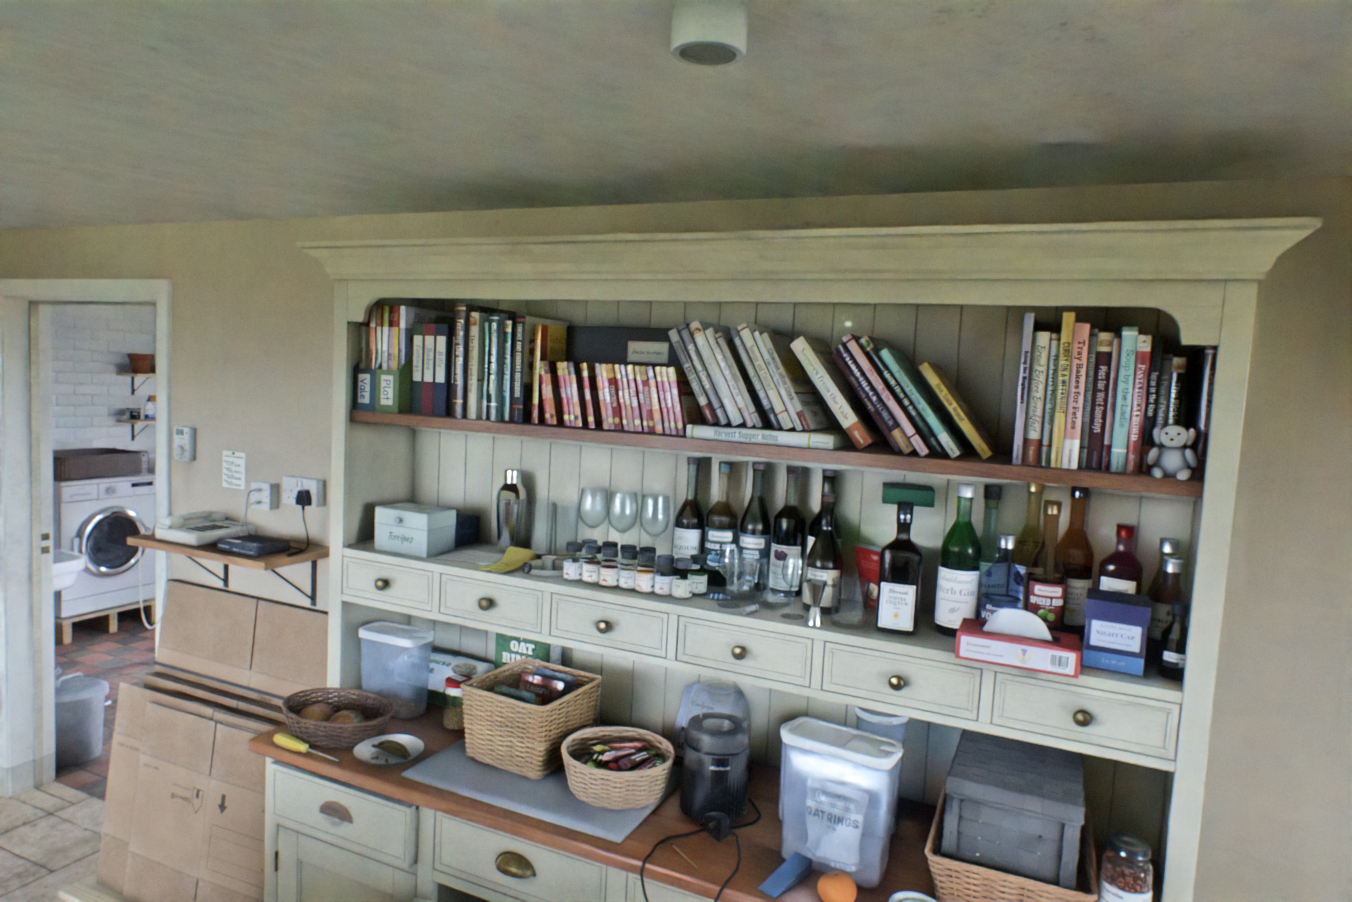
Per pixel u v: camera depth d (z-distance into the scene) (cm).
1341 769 162.4
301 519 272.0
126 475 565.8
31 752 353.9
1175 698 146.7
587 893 173.9
